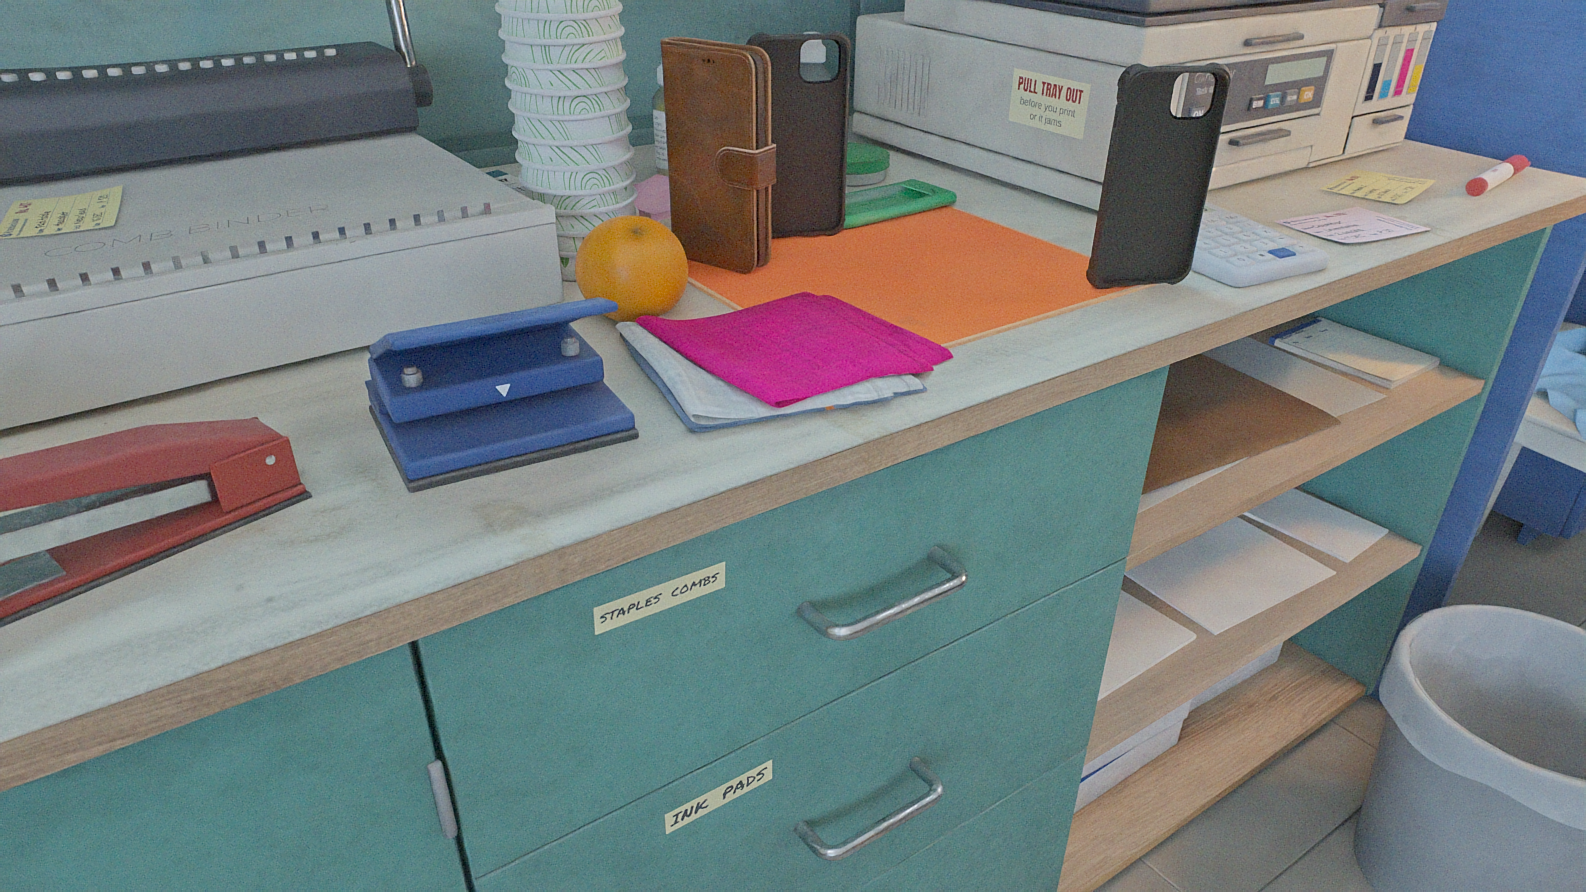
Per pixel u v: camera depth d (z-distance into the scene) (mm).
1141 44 818
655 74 1076
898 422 580
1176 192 733
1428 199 977
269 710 441
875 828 709
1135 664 1084
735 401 577
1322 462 1008
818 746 687
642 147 1082
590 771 571
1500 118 1162
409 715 485
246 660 407
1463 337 1179
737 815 668
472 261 653
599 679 545
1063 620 805
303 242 615
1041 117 915
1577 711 1195
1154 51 829
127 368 563
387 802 499
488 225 649
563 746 551
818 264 787
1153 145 711
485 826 543
